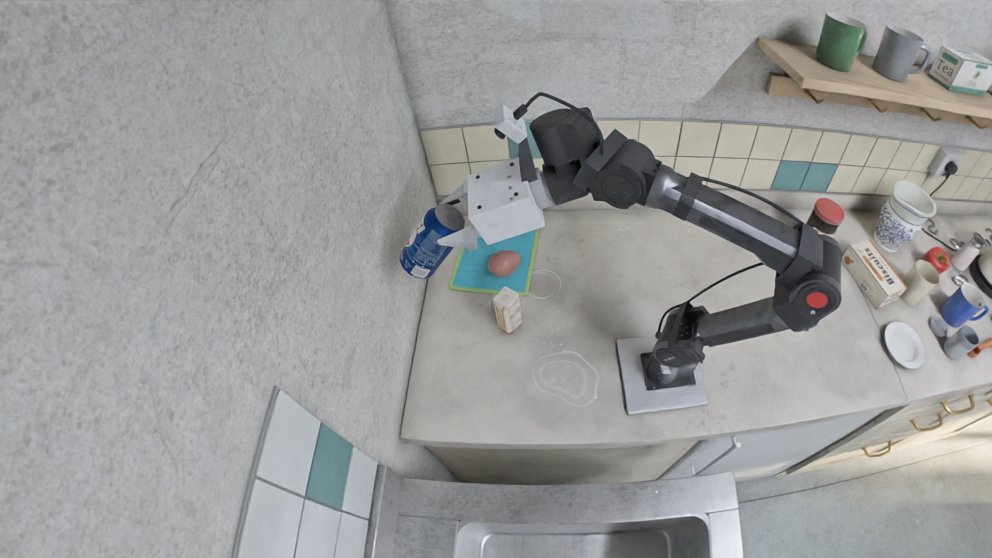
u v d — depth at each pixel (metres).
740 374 0.727
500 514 0.630
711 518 0.568
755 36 0.665
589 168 0.471
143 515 0.200
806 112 0.773
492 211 0.524
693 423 0.684
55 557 0.130
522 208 0.523
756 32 0.657
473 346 0.851
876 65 0.558
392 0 0.684
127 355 0.215
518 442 0.712
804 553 1.074
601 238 0.998
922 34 0.548
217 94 0.304
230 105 0.324
